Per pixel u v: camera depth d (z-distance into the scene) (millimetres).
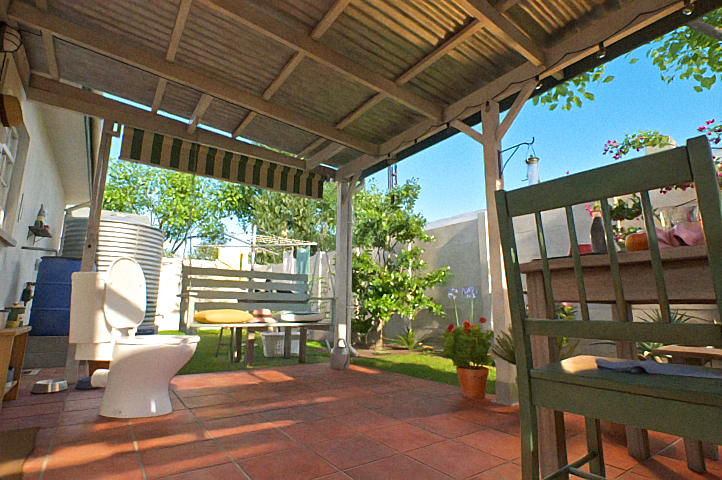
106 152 3140
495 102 2721
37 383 2490
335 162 4441
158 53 2712
